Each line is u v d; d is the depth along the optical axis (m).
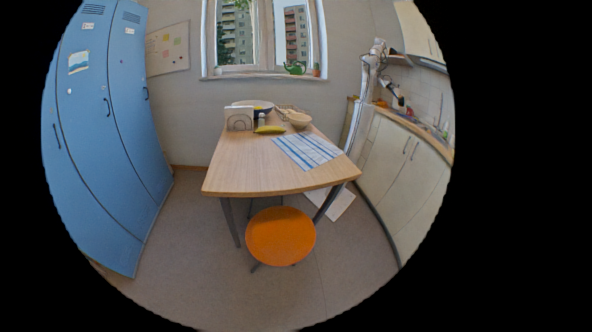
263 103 0.962
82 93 0.219
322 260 0.442
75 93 0.167
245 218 0.890
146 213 0.638
